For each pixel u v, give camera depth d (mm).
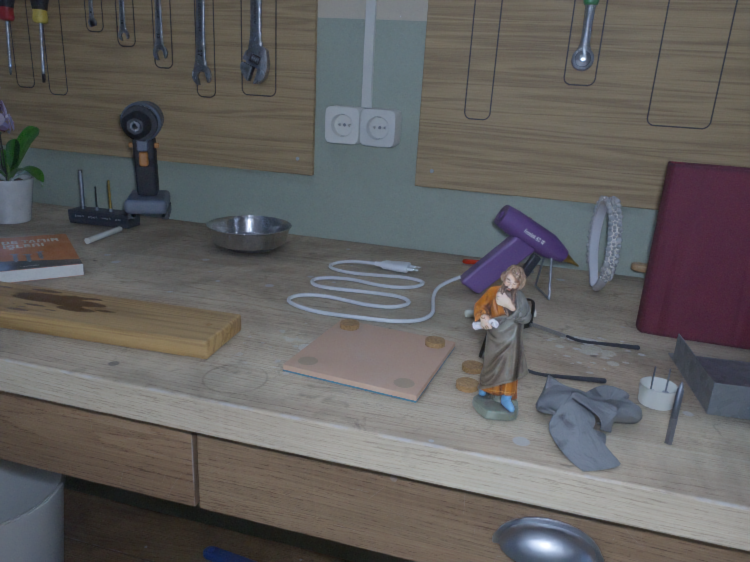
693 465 532
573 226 1089
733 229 754
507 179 1083
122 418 692
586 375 690
